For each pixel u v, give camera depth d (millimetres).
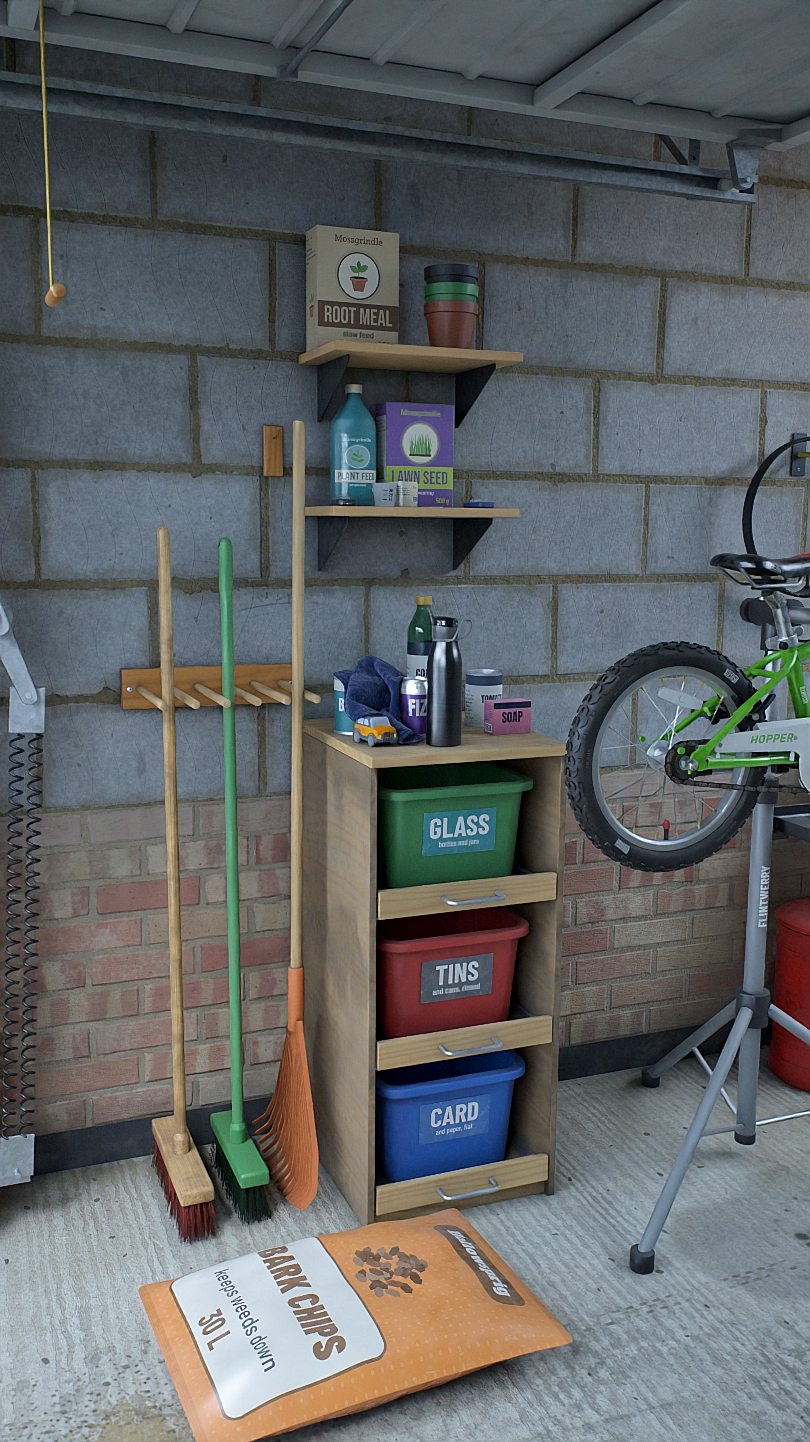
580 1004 2946
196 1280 2012
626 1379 1929
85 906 2465
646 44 1956
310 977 2575
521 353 2385
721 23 1969
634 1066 3032
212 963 2584
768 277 2832
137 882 2497
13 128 2204
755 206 2791
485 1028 2332
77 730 2407
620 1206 2416
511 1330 1914
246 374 2423
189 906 2546
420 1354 1847
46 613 2351
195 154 2325
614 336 2709
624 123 2338
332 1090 2469
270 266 2409
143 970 2530
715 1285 2169
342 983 2374
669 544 2843
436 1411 1856
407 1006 2329
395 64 2145
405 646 2637
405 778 2610
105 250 2292
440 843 2299
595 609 2796
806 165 2824
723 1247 2284
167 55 2021
